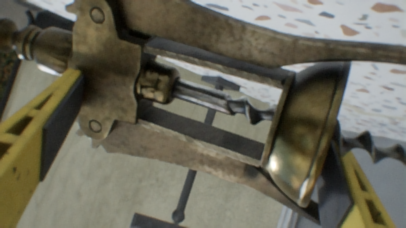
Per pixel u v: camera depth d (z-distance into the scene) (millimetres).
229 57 125
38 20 5039
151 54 136
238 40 122
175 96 136
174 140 145
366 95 639
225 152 136
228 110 132
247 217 1421
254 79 121
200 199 1647
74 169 2771
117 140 153
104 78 136
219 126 1685
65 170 2895
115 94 138
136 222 880
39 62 142
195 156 145
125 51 130
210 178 1635
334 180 128
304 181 113
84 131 150
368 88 595
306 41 116
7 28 146
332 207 125
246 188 1465
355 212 113
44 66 142
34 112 113
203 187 1653
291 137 113
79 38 133
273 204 1348
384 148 124
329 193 130
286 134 114
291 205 140
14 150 98
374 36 400
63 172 2915
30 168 108
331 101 109
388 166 959
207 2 456
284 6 398
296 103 114
